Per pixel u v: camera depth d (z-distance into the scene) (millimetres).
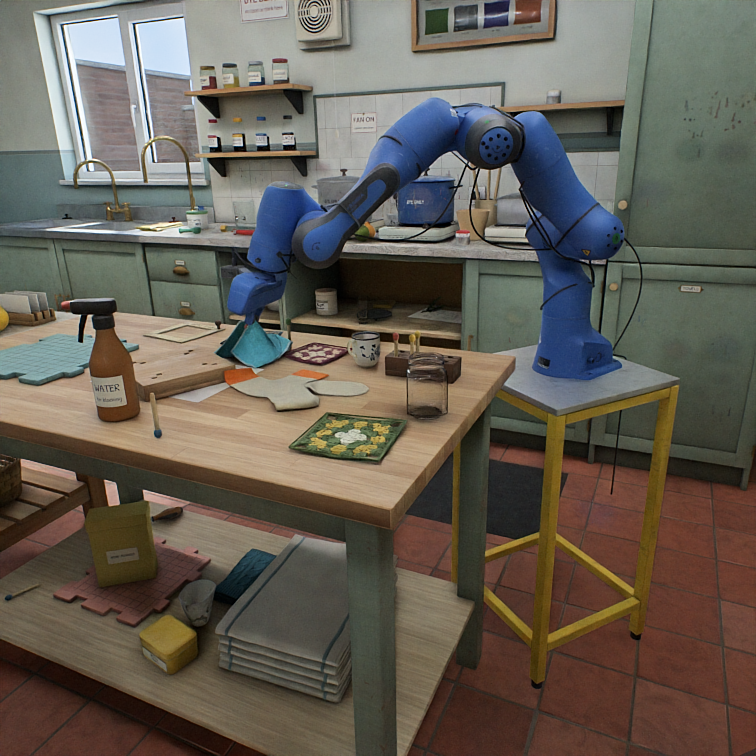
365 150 3290
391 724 1056
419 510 2351
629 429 2546
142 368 1283
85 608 1567
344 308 3342
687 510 2324
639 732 1453
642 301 2371
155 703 1306
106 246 3449
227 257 3234
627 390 1404
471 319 2676
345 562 1533
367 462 943
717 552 2083
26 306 1848
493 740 1441
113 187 4011
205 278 3228
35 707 1562
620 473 2595
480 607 1590
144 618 1527
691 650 1684
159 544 1802
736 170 2117
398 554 2107
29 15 3962
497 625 1783
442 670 1356
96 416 1138
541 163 1285
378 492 859
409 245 2708
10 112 4293
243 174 3653
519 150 1245
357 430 1042
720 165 2132
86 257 3553
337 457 960
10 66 4162
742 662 1643
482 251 2547
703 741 1429
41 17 3994
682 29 2060
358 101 3223
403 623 1493
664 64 2110
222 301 3252
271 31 3315
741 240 2174
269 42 3339
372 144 3264
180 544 1819
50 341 1573
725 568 2004
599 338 1506
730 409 2361
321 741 1201
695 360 2358
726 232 2186
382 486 874
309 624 1333
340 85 3247
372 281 3483
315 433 1035
